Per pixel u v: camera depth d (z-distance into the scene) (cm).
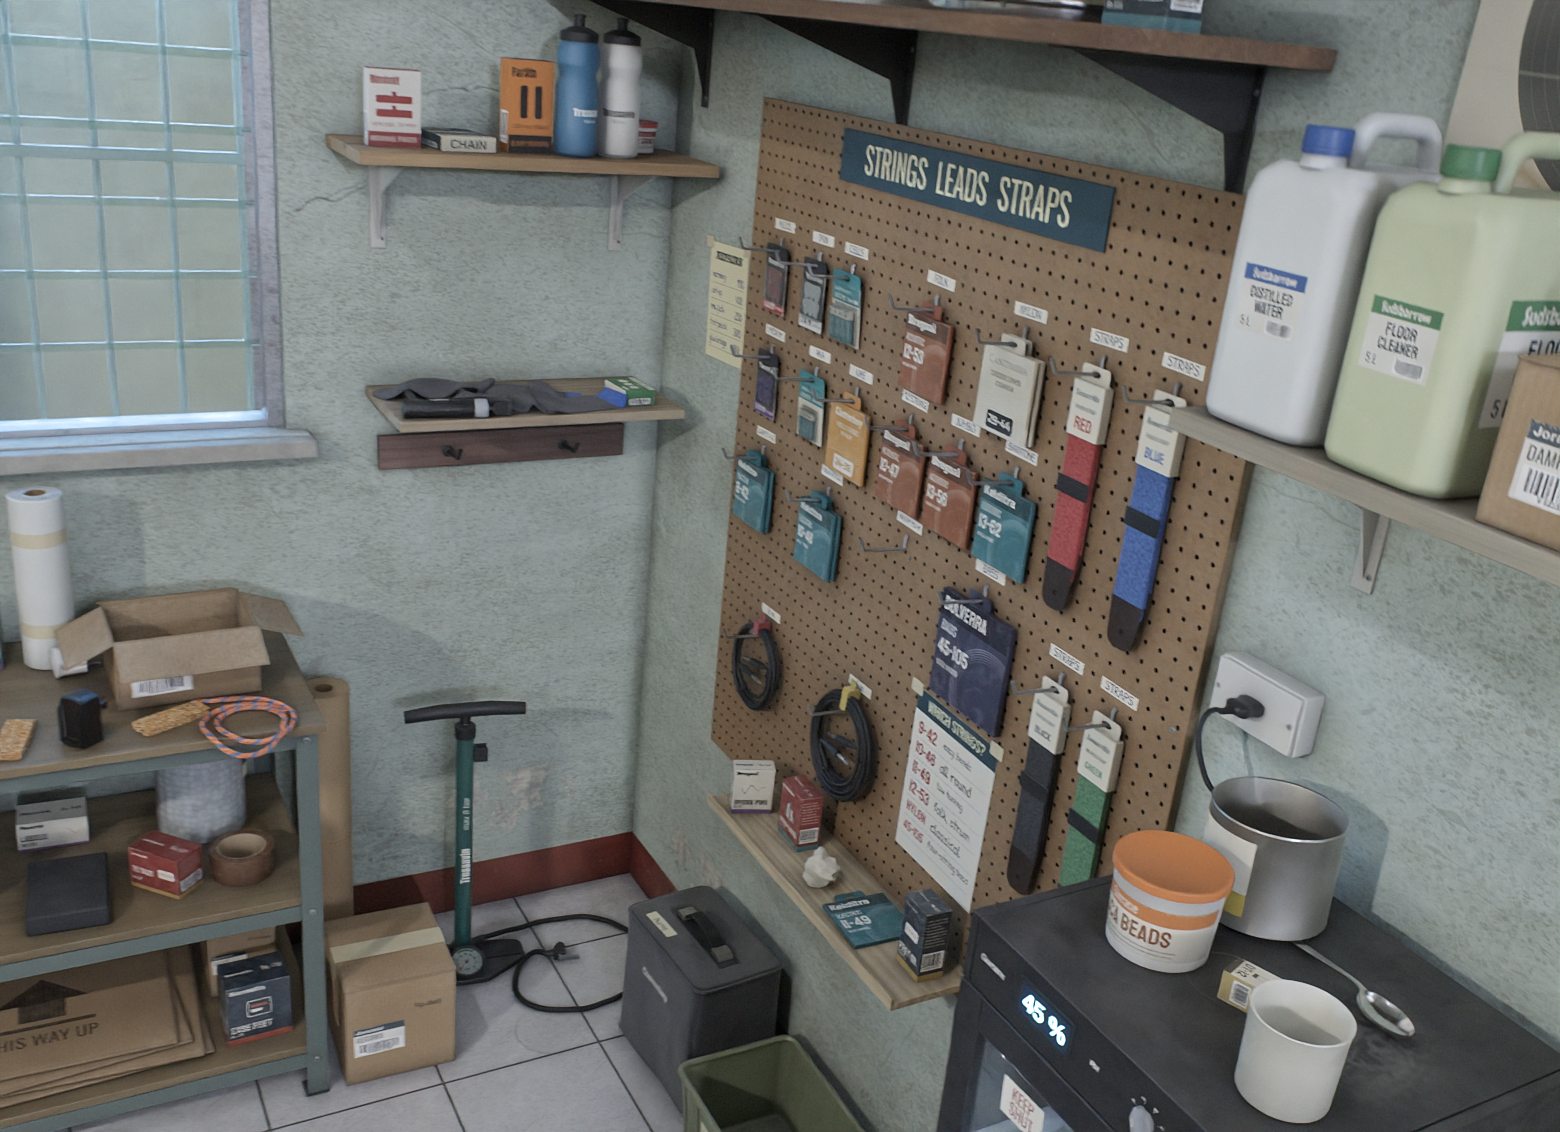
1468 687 135.1
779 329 240.8
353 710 284.9
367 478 269.1
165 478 251.6
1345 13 139.7
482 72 252.3
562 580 296.8
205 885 243.3
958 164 192.4
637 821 325.9
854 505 225.1
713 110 258.8
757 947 263.2
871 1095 243.3
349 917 273.2
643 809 322.0
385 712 288.4
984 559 194.0
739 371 259.9
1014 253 184.4
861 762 224.6
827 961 252.4
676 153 267.9
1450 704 137.0
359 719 286.3
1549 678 127.9
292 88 238.7
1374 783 145.7
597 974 297.4
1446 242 109.6
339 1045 264.0
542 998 288.7
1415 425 113.5
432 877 308.0
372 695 285.7
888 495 213.5
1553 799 128.7
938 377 199.3
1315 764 152.1
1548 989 130.9
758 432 250.9
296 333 253.3
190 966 268.7
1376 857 146.4
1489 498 109.0
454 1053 269.0
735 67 249.9
